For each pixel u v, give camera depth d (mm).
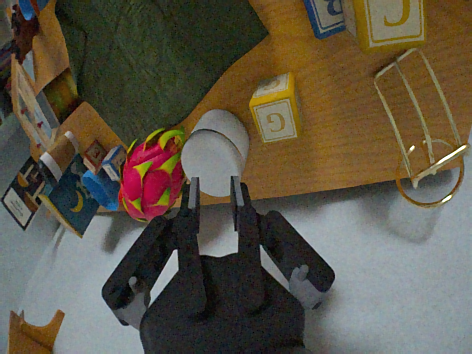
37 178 749
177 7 151
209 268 98
